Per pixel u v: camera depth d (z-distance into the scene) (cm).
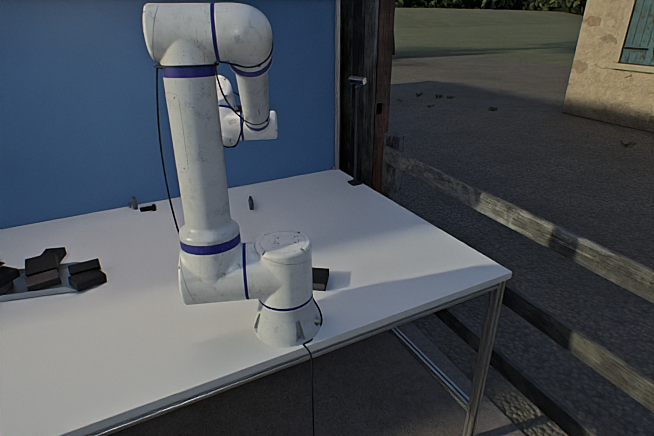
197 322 132.5
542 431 202.2
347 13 263.3
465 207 431.5
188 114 98.1
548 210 423.3
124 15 182.1
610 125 726.6
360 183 235.4
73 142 191.3
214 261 110.4
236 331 128.6
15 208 190.7
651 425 204.5
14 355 120.4
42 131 184.4
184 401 111.9
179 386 109.9
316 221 195.2
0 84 171.9
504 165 546.1
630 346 252.4
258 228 189.4
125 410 103.4
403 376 232.3
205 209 107.0
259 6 205.3
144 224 194.1
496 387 226.0
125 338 126.3
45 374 114.0
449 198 452.5
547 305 287.9
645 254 346.2
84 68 182.7
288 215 201.2
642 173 515.1
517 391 223.5
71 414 102.5
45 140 186.1
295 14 214.4
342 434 200.9
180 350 121.6
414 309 138.7
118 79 190.0
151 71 194.7
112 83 189.5
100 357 119.4
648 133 678.2
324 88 236.8
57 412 103.1
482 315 279.2
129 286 150.2
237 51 96.0
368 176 278.1
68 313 137.0
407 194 463.3
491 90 1049.9
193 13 91.7
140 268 160.7
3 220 190.3
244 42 94.6
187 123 98.9
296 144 241.9
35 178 189.8
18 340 125.9
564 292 300.9
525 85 1113.4
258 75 108.3
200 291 112.9
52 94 181.0
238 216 200.7
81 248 174.8
